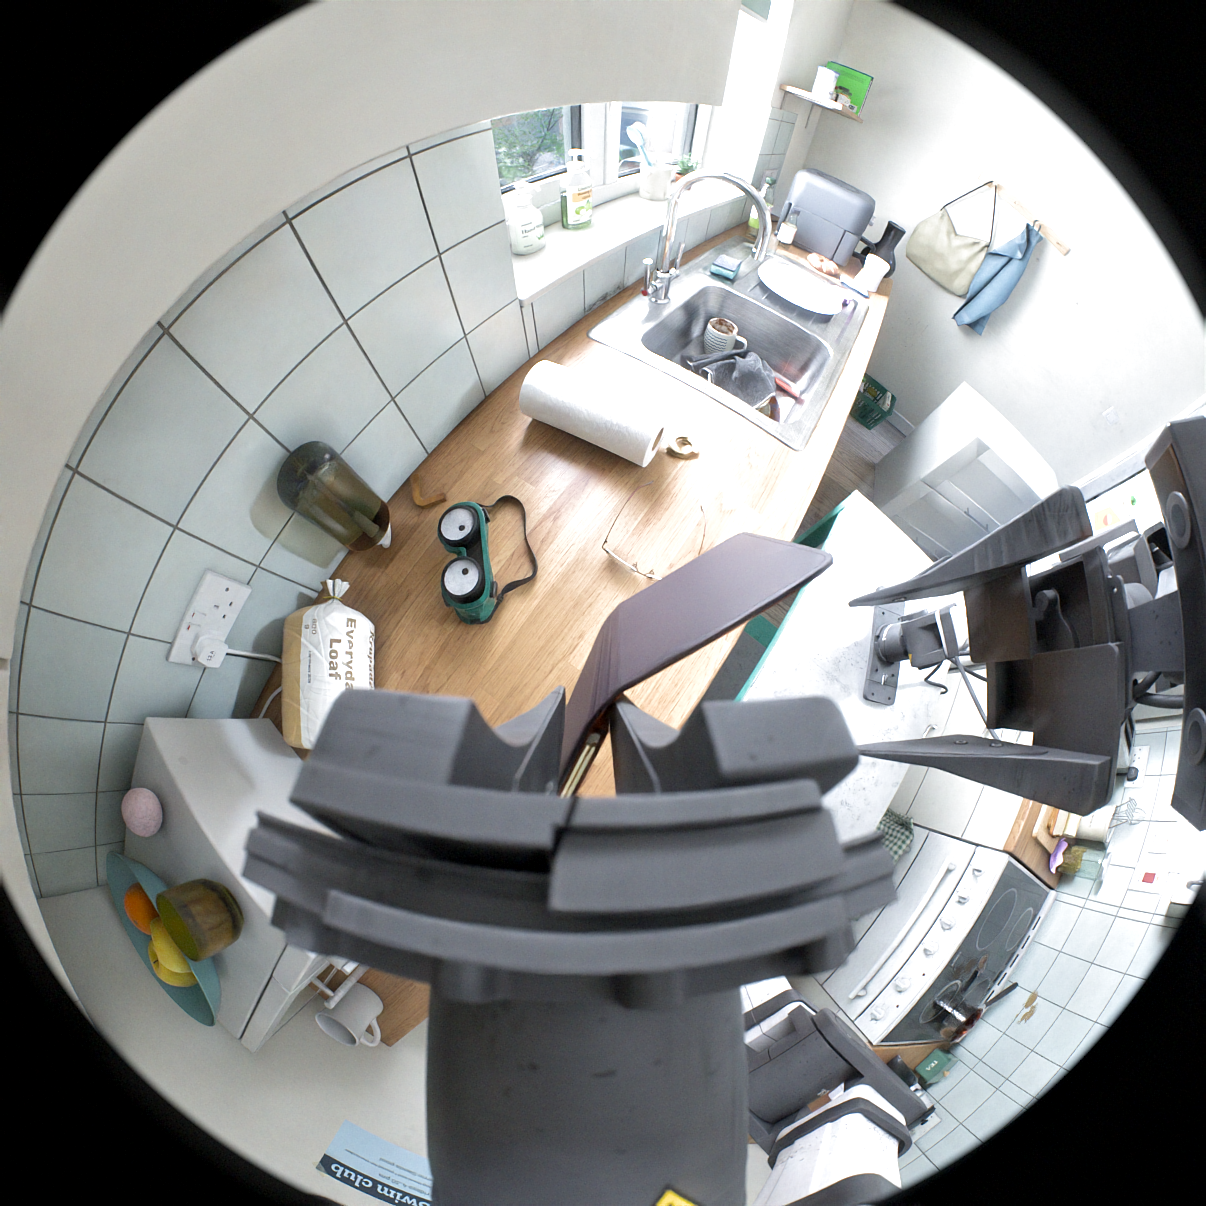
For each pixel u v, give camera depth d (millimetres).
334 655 409
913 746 129
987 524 1150
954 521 1286
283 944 180
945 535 1405
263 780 348
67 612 114
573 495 580
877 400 1681
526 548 559
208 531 286
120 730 205
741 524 574
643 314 690
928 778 891
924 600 554
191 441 213
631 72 61
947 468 1082
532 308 550
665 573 553
